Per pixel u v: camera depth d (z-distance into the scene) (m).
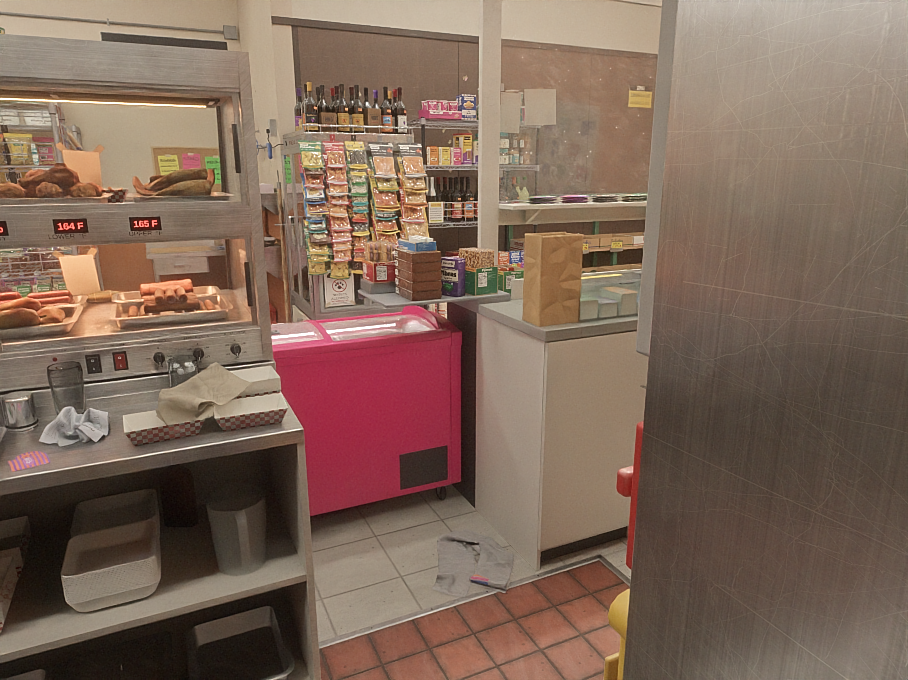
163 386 1.673
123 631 1.932
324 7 4.262
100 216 1.519
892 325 0.281
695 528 0.405
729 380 0.367
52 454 1.362
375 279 2.626
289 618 1.989
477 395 2.730
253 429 1.493
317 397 2.520
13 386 1.525
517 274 2.748
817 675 0.336
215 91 1.585
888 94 0.272
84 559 1.545
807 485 0.329
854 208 0.291
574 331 2.218
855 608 0.312
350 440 2.627
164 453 1.375
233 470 1.962
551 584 2.359
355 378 2.571
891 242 0.278
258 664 1.803
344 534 2.684
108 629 1.424
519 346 2.356
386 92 3.960
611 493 2.486
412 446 2.762
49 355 1.542
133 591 1.481
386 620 2.170
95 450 1.381
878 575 0.300
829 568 0.323
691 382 0.394
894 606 0.295
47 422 1.535
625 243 5.429
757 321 0.345
